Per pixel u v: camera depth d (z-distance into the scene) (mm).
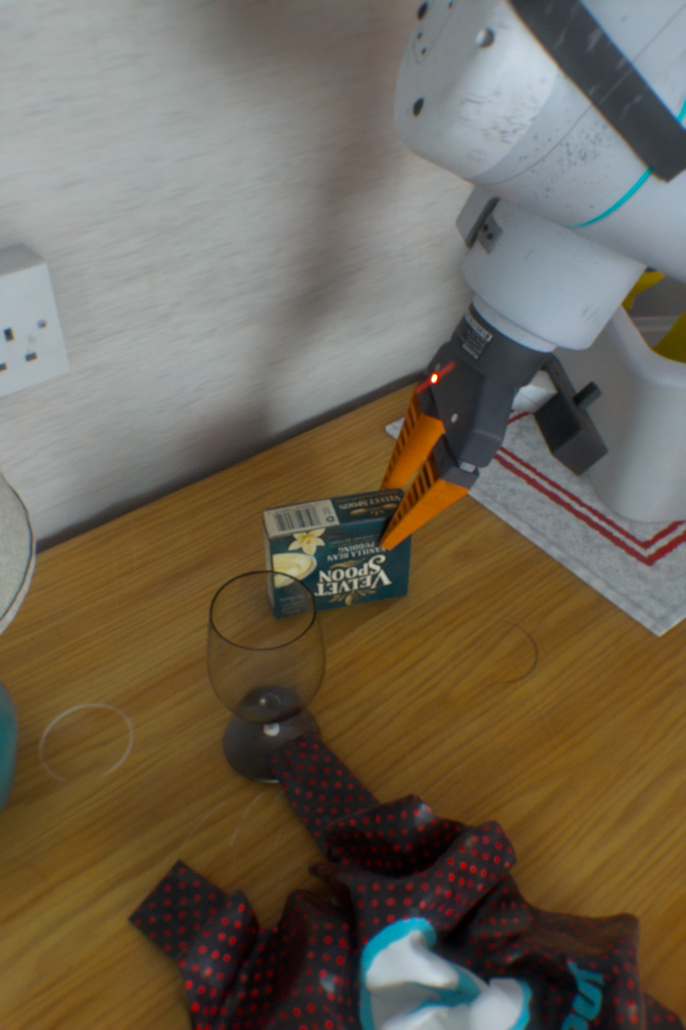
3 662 670
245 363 816
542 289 526
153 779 600
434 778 603
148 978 507
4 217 607
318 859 560
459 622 706
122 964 512
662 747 624
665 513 778
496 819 582
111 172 638
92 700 646
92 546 763
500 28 340
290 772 591
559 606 720
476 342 574
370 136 766
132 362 737
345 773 598
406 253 870
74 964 512
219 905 533
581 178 383
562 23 335
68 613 707
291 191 745
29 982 504
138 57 606
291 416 893
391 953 459
